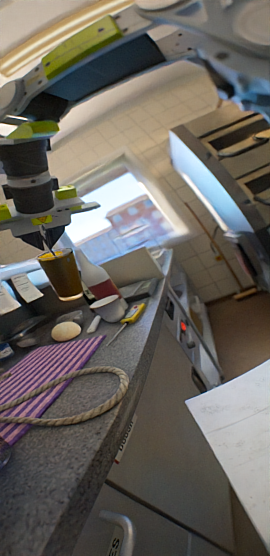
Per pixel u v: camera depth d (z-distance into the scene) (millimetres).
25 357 500
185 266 2030
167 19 68
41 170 248
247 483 62
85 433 158
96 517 69
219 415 161
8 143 205
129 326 481
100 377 288
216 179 980
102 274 650
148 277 880
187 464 207
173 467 183
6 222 289
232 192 960
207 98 1670
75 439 150
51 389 285
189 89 1713
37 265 819
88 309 863
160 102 1859
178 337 615
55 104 201
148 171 2025
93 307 598
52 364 398
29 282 726
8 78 1117
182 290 1335
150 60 129
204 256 1951
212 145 1275
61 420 184
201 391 483
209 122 942
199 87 1668
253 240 1060
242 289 1721
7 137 215
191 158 1100
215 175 979
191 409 193
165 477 156
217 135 961
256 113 848
